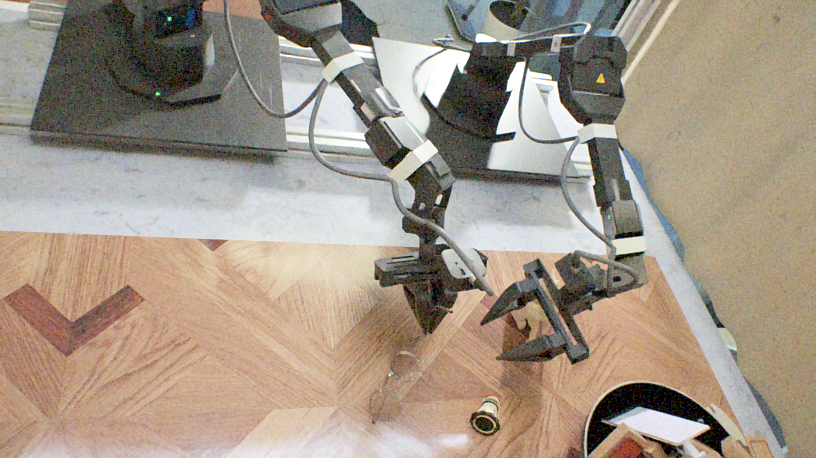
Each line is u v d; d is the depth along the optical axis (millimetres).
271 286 885
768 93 1056
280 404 778
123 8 1043
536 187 1219
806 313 960
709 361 1062
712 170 1175
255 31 1184
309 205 1006
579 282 727
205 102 1017
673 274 1180
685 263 1207
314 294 899
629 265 807
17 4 1101
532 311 928
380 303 925
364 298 922
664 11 1315
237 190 979
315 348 844
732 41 1148
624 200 839
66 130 891
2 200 838
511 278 1040
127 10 1028
